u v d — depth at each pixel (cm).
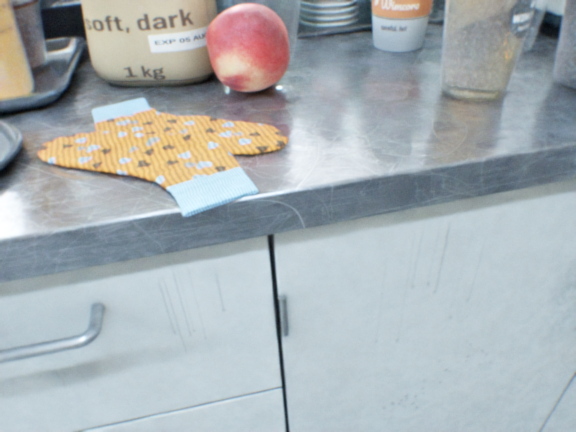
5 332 34.9
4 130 40.4
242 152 35.9
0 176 35.6
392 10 51.4
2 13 43.2
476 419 63.0
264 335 41.7
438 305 44.8
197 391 44.7
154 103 45.8
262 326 40.9
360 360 47.6
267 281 37.7
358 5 64.3
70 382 39.9
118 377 40.9
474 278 43.5
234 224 32.2
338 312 42.1
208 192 31.2
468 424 63.4
